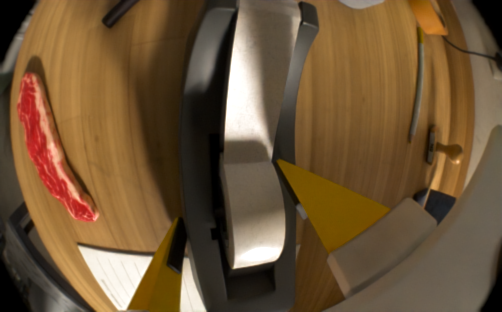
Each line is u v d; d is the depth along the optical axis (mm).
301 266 179
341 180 157
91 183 95
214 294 79
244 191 66
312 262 183
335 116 136
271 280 93
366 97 141
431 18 108
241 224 62
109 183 100
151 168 108
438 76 188
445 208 212
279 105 65
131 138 98
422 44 144
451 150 162
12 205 448
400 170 192
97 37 68
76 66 68
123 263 116
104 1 57
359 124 146
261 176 71
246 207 64
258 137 70
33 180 70
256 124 67
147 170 107
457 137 233
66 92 71
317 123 133
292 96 80
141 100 94
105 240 108
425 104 183
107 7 61
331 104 132
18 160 56
